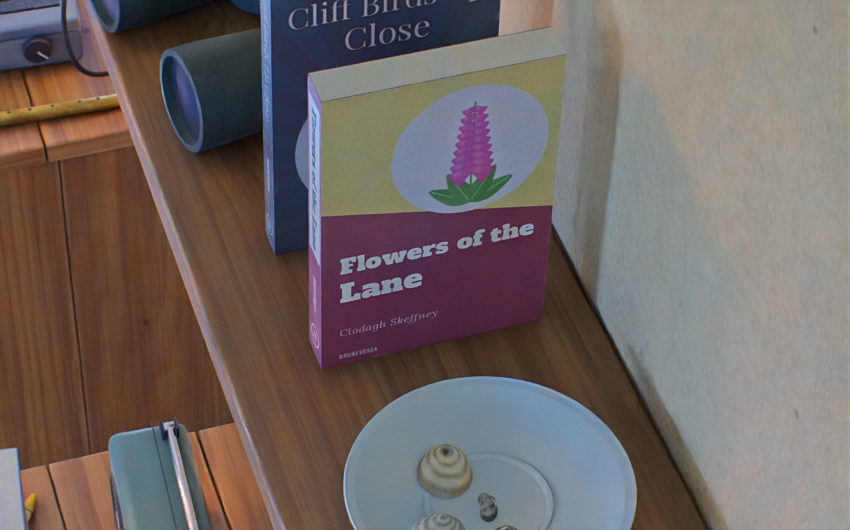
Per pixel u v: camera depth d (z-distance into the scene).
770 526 1.120
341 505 1.200
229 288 1.308
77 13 2.241
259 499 1.858
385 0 1.224
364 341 1.262
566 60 1.270
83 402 2.474
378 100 1.144
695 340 1.167
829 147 0.969
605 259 1.276
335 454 1.224
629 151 1.204
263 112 1.275
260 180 1.371
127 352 2.443
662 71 1.135
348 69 1.151
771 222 1.044
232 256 1.326
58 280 2.339
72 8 2.246
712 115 1.085
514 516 1.191
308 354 1.274
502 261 1.254
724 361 1.135
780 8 0.987
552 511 1.192
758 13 1.010
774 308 1.061
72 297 2.363
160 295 2.401
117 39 1.458
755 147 1.044
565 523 1.186
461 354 1.278
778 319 1.059
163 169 1.375
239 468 1.880
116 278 2.364
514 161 1.204
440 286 1.252
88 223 2.300
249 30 1.385
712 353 1.148
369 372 1.266
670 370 1.212
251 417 1.241
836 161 0.965
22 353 2.393
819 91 0.967
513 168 1.208
